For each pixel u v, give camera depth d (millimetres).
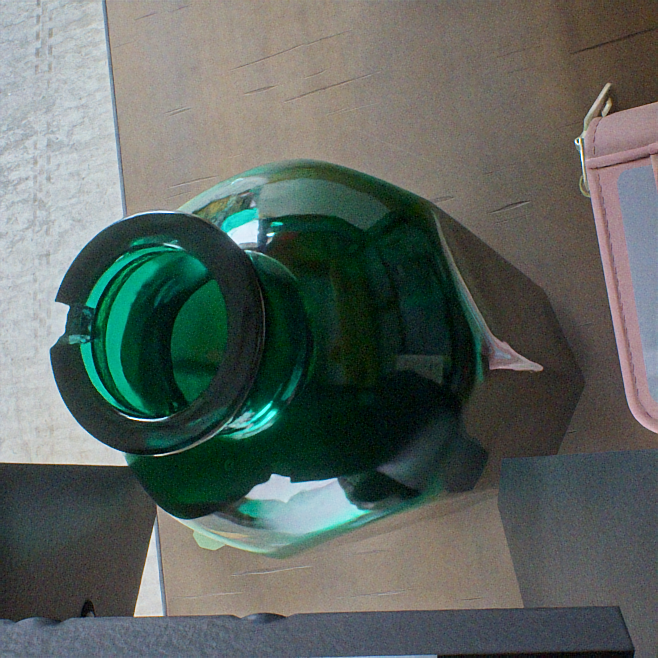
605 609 68
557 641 65
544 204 253
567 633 66
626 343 215
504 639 66
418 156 267
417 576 254
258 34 291
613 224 219
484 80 263
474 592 248
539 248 252
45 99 1466
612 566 107
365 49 277
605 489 110
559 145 253
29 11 1498
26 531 101
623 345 215
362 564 260
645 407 213
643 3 249
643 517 97
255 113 289
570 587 126
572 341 246
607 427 240
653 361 212
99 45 1439
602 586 112
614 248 219
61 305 1412
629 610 102
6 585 95
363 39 278
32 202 1453
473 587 248
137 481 161
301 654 65
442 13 269
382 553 258
